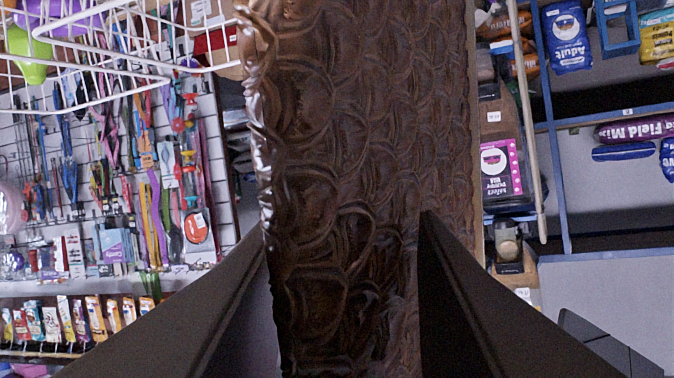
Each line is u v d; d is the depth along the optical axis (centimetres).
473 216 14.9
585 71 370.2
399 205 10.3
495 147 210.4
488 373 5.8
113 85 242.0
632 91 359.0
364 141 8.9
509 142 208.1
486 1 204.6
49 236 279.8
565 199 383.8
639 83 356.8
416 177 11.0
